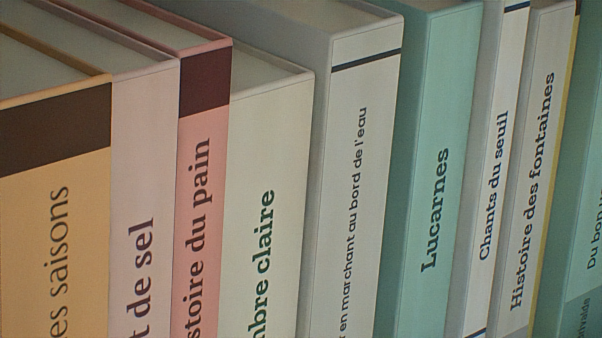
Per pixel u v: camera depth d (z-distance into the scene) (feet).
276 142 1.627
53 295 1.413
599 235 2.169
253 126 1.592
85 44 1.502
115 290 1.493
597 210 2.140
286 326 1.750
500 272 2.007
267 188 1.642
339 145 1.683
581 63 2.035
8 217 1.341
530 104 1.911
